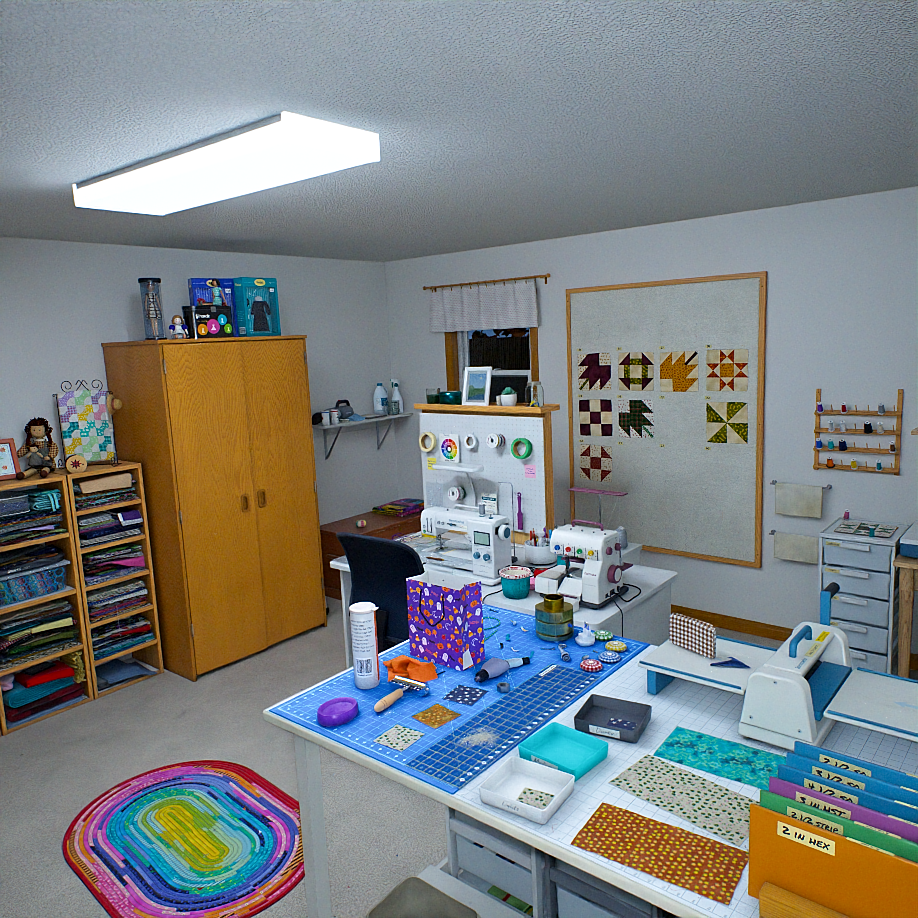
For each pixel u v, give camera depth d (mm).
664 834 1403
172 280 4644
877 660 3728
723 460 4467
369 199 3291
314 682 4163
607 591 3037
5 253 3943
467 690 1988
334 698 1921
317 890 1999
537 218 4069
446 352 5708
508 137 2360
